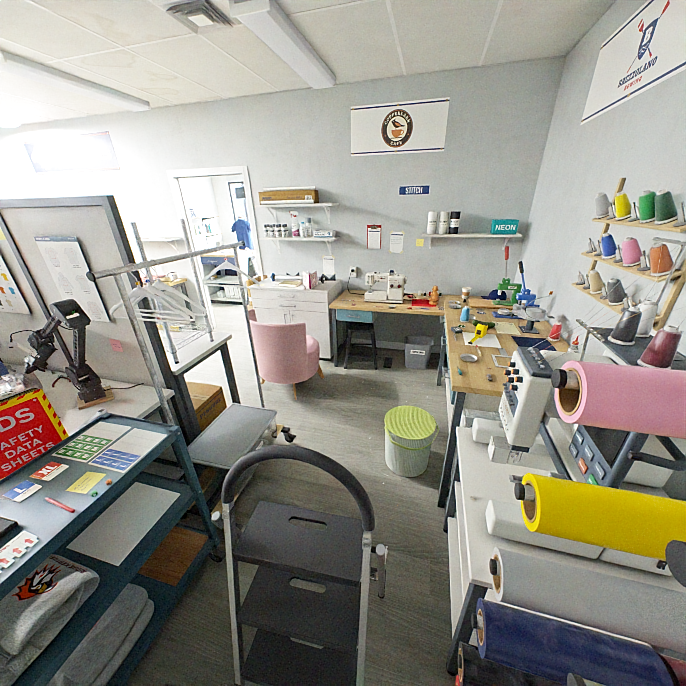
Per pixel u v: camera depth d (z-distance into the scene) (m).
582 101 1.956
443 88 2.573
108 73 2.420
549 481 0.430
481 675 0.671
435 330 3.536
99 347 1.708
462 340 1.859
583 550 0.859
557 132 2.326
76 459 1.066
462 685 0.675
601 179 1.637
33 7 1.613
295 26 1.841
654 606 0.456
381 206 3.105
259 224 3.537
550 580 0.490
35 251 1.511
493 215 2.881
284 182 3.255
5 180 4.222
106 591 0.996
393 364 3.416
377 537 1.655
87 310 1.582
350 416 2.599
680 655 0.800
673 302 1.074
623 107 1.501
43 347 1.570
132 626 1.130
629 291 1.322
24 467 1.033
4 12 1.648
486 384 1.410
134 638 1.139
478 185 2.808
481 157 2.711
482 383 1.418
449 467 1.651
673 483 1.009
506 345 1.782
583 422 0.336
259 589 1.017
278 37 1.827
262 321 3.453
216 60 2.246
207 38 1.950
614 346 0.902
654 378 0.315
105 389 1.663
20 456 1.138
